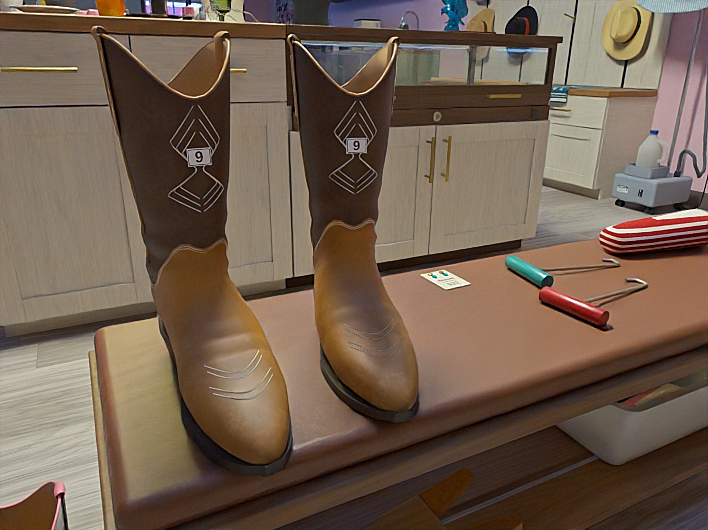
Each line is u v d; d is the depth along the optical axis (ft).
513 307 2.590
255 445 1.462
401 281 2.880
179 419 1.751
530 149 7.425
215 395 1.564
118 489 1.479
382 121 1.910
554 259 3.236
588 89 11.028
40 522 2.203
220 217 1.760
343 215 1.987
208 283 1.764
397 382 1.717
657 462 3.066
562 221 9.678
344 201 1.968
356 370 1.773
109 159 5.098
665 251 3.402
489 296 2.709
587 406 2.144
